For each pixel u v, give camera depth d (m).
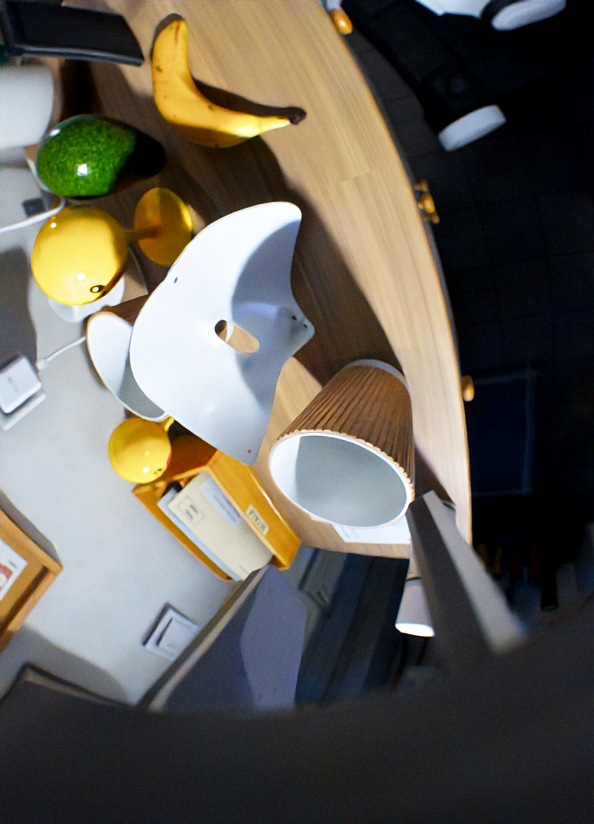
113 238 0.175
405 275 0.205
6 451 0.254
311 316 0.256
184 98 0.144
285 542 0.480
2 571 0.210
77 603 0.287
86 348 0.360
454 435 0.268
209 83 0.154
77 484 0.329
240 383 0.243
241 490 0.409
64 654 0.244
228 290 0.207
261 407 0.250
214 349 0.224
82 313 0.273
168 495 0.380
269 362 0.244
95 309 0.300
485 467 1.293
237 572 0.430
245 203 0.214
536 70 0.324
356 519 0.225
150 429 0.323
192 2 0.103
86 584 0.306
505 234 0.751
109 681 0.279
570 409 0.961
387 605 1.276
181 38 0.120
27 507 0.265
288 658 0.058
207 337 0.214
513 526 1.449
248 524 0.449
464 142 0.612
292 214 0.180
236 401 0.244
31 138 0.175
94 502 0.345
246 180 0.201
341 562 1.128
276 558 0.498
